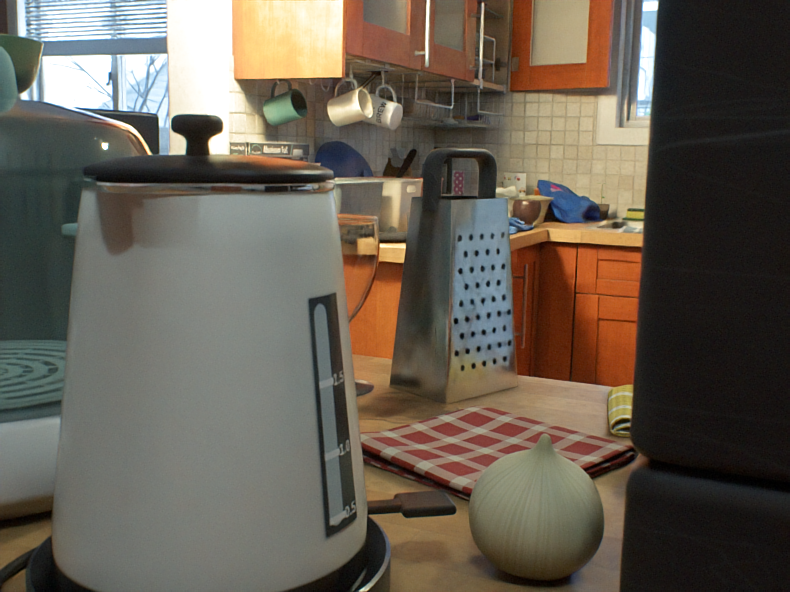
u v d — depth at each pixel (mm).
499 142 3506
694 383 302
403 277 850
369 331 2245
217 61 2275
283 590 397
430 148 3592
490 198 866
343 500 421
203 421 379
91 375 391
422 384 835
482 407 765
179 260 374
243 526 386
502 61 3443
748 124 284
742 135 285
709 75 287
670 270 300
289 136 2631
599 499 479
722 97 286
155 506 380
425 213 826
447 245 807
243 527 386
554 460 474
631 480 321
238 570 386
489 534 469
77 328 401
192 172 388
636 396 316
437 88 3248
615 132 3309
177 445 379
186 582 382
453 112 3568
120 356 380
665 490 312
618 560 507
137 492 381
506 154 3500
